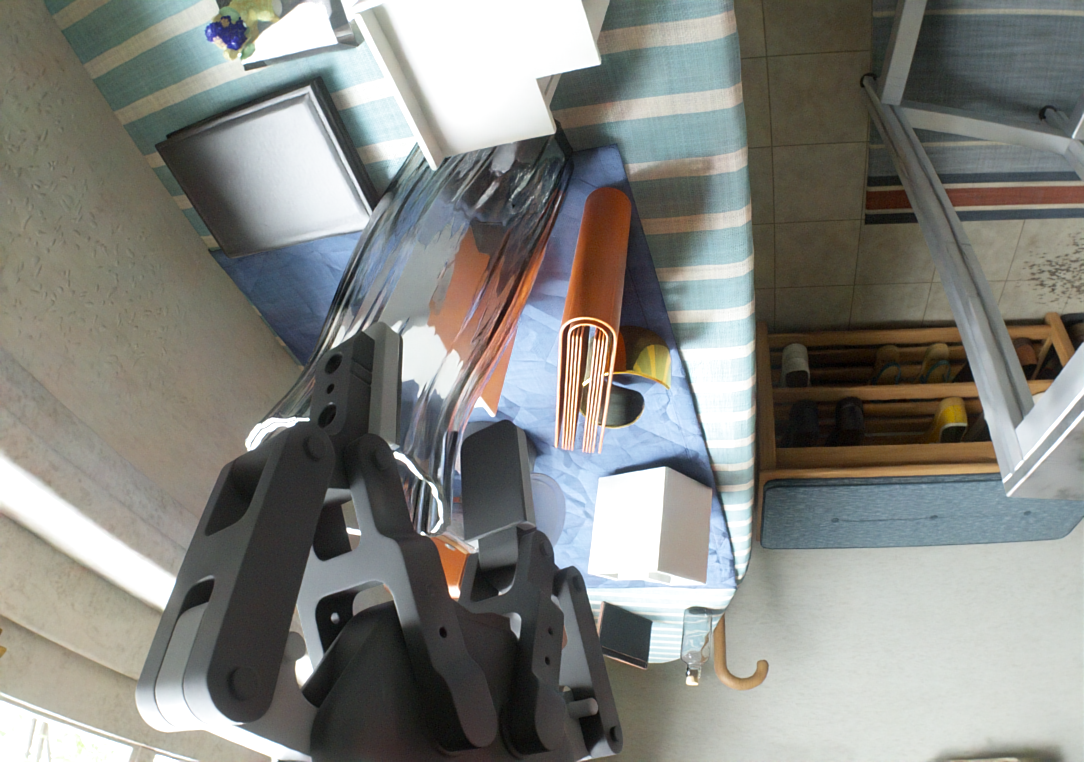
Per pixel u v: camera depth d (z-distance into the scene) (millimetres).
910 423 1426
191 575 99
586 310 261
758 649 1414
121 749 476
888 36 946
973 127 910
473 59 201
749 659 1405
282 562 98
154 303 417
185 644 85
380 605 128
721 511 566
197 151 320
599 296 266
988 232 1209
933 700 1203
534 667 140
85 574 442
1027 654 1184
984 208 1163
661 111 282
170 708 80
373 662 109
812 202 1269
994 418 556
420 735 107
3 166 293
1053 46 856
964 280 648
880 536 1371
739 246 338
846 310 1487
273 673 86
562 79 278
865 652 1328
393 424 144
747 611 1484
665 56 259
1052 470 471
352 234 376
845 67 1018
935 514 1265
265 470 108
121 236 386
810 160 1191
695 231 334
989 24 869
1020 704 1121
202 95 310
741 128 285
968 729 1133
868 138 1119
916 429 1440
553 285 382
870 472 1217
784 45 1015
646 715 1386
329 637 128
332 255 394
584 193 325
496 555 180
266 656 87
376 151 327
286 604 95
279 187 333
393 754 99
